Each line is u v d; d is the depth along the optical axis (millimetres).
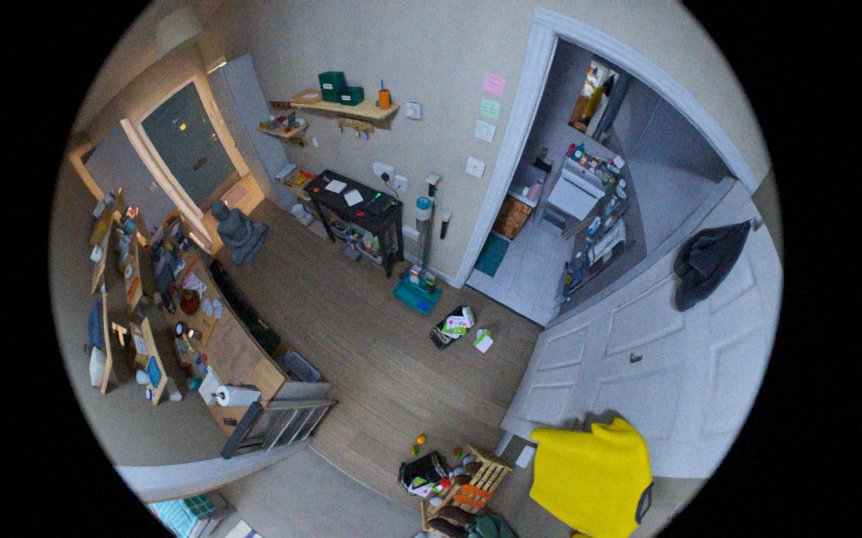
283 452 923
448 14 483
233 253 2044
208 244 2226
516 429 1174
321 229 2392
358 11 570
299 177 1986
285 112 1428
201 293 1087
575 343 1162
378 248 2022
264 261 2195
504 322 1915
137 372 359
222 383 817
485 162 963
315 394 1359
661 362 418
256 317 1841
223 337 965
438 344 1651
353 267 2181
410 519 972
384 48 713
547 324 1874
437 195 1302
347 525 884
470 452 1333
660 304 555
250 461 618
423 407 1550
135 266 699
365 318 1929
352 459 1283
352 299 2015
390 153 1259
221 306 1046
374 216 1476
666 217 763
